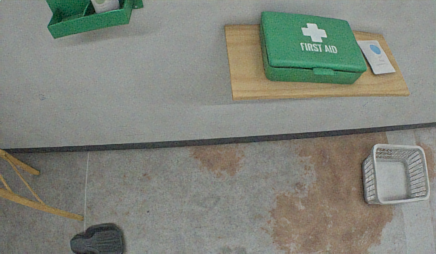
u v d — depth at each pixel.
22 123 1.205
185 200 1.546
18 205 1.448
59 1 0.573
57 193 1.517
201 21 0.756
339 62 0.613
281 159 1.666
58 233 1.400
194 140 1.608
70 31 0.592
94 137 1.467
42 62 0.801
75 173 1.586
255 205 1.540
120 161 1.636
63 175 1.575
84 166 1.611
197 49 0.875
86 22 0.578
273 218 1.507
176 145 1.663
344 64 0.612
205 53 0.898
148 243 1.424
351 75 0.642
